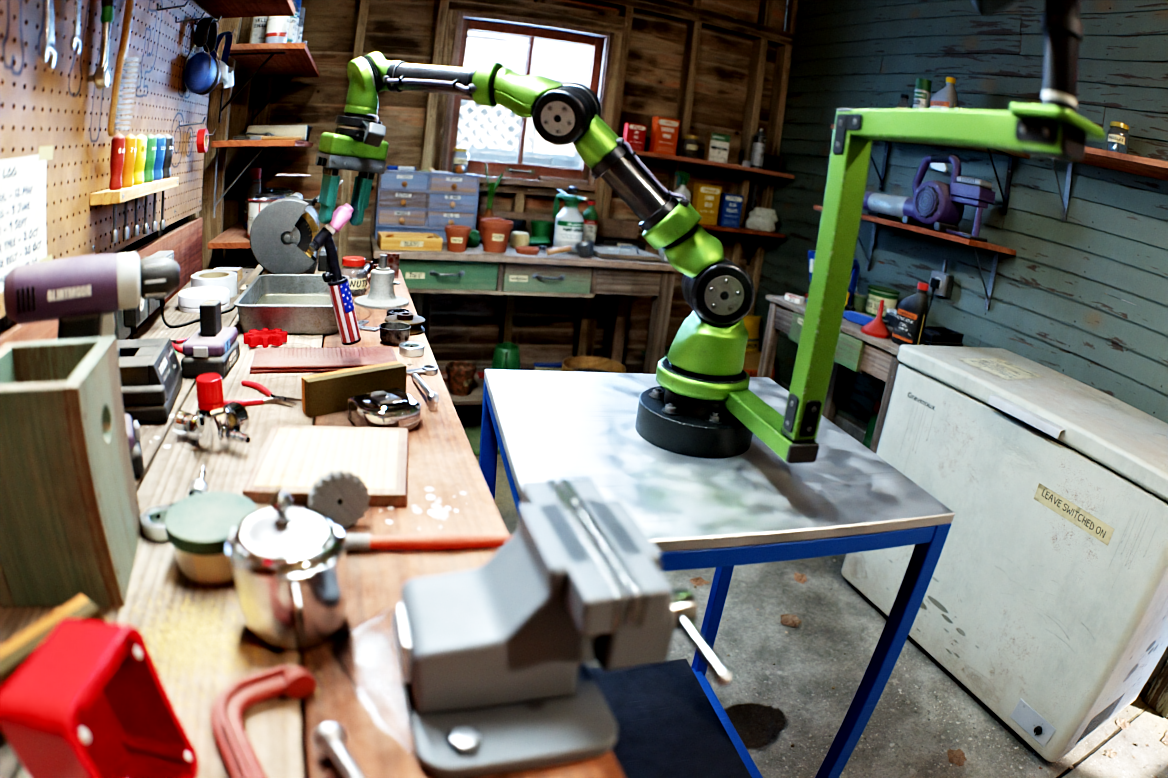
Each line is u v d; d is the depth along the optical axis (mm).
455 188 2722
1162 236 1507
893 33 2562
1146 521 1109
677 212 837
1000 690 1457
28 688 211
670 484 807
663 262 2901
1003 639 1478
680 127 3245
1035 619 1387
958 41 2221
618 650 418
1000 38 2014
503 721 389
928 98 2208
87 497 390
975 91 2184
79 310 529
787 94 3366
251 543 416
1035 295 2038
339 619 448
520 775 363
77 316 534
